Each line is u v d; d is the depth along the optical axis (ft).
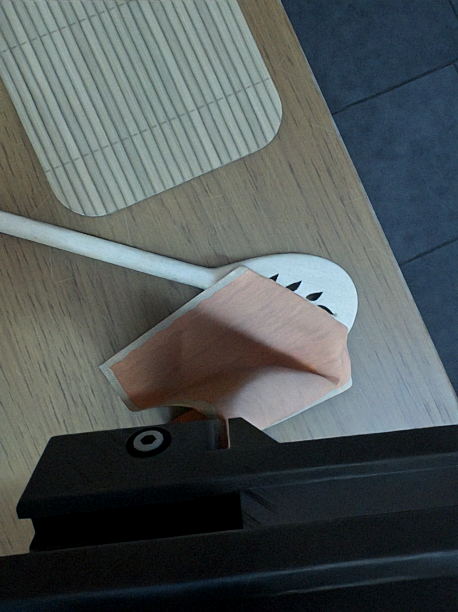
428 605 0.181
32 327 0.905
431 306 3.867
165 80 0.922
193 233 0.929
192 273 0.883
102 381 0.912
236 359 0.919
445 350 3.867
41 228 0.867
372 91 3.871
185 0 0.928
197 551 0.198
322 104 0.951
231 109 0.929
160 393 0.888
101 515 0.255
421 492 0.229
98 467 0.253
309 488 0.237
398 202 3.864
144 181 0.915
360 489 0.234
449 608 0.179
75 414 0.907
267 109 0.934
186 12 0.927
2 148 0.908
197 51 0.927
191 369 0.917
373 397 0.946
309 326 0.873
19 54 0.905
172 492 0.239
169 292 0.924
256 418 0.531
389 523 0.203
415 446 0.248
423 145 3.888
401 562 0.188
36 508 0.237
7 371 0.901
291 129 0.946
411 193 3.873
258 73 0.934
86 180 0.908
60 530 0.256
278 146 0.944
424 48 3.907
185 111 0.923
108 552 0.201
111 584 0.187
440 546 0.191
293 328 0.881
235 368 0.915
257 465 0.244
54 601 0.184
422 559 0.189
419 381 0.953
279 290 0.867
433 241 3.877
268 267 0.898
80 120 0.910
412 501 0.224
